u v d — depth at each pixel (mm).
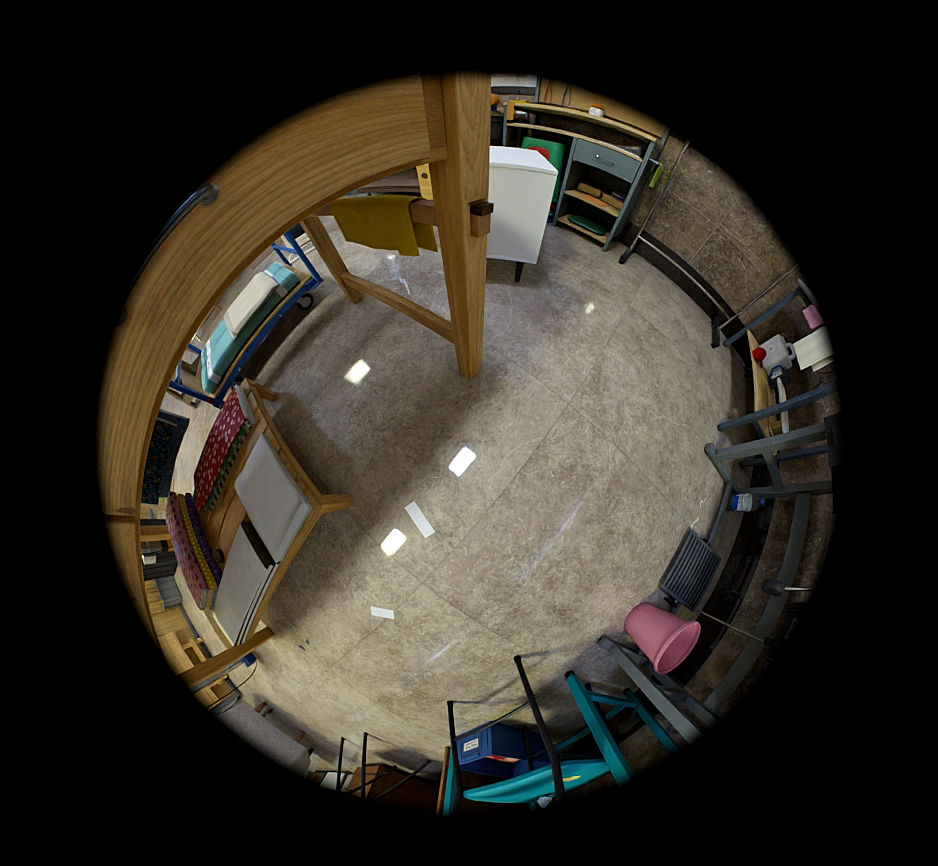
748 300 440
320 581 605
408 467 680
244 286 1044
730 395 706
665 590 510
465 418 705
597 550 611
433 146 85
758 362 469
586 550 613
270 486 461
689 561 515
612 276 849
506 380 727
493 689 504
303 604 581
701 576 467
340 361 766
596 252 898
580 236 937
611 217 802
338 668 516
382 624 575
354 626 570
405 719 451
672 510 618
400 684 511
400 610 588
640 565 587
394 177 975
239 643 324
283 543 432
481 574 612
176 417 361
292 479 483
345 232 346
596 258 882
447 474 673
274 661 485
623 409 699
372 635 564
